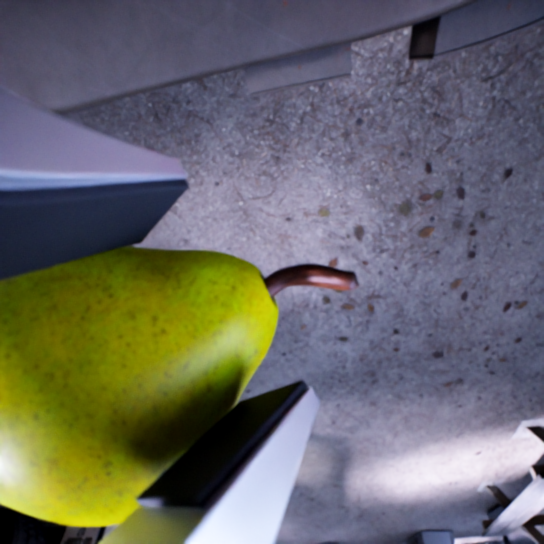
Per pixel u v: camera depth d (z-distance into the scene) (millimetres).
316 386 1865
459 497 3039
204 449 58
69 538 1781
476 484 2820
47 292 52
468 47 370
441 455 2417
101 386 52
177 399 60
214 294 61
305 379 1825
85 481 54
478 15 354
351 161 1016
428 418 2065
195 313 59
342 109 903
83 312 53
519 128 912
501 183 1028
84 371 51
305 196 1113
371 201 1113
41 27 181
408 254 1259
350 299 1434
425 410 2003
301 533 3869
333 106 898
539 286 1317
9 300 50
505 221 1124
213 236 1234
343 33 176
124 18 175
